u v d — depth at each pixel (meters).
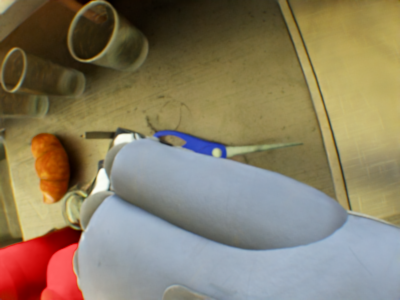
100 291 0.066
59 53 0.436
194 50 0.345
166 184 0.061
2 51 0.508
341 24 0.268
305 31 0.283
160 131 0.353
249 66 0.320
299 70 0.298
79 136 0.419
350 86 0.268
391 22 0.247
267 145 0.302
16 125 0.484
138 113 0.377
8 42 0.499
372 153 0.262
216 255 0.053
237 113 0.327
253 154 0.321
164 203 0.061
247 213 0.053
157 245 0.059
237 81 0.325
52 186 0.388
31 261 0.254
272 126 0.312
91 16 0.372
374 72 0.258
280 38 0.305
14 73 0.488
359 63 0.264
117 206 0.070
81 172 0.419
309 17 0.281
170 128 0.359
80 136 0.388
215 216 0.055
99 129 0.403
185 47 0.349
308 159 0.298
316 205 0.051
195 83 0.345
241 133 0.325
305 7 0.282
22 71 0.477
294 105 0.302
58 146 0.409
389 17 0.247
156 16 0.364
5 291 0.217
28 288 0.235
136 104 0.378
